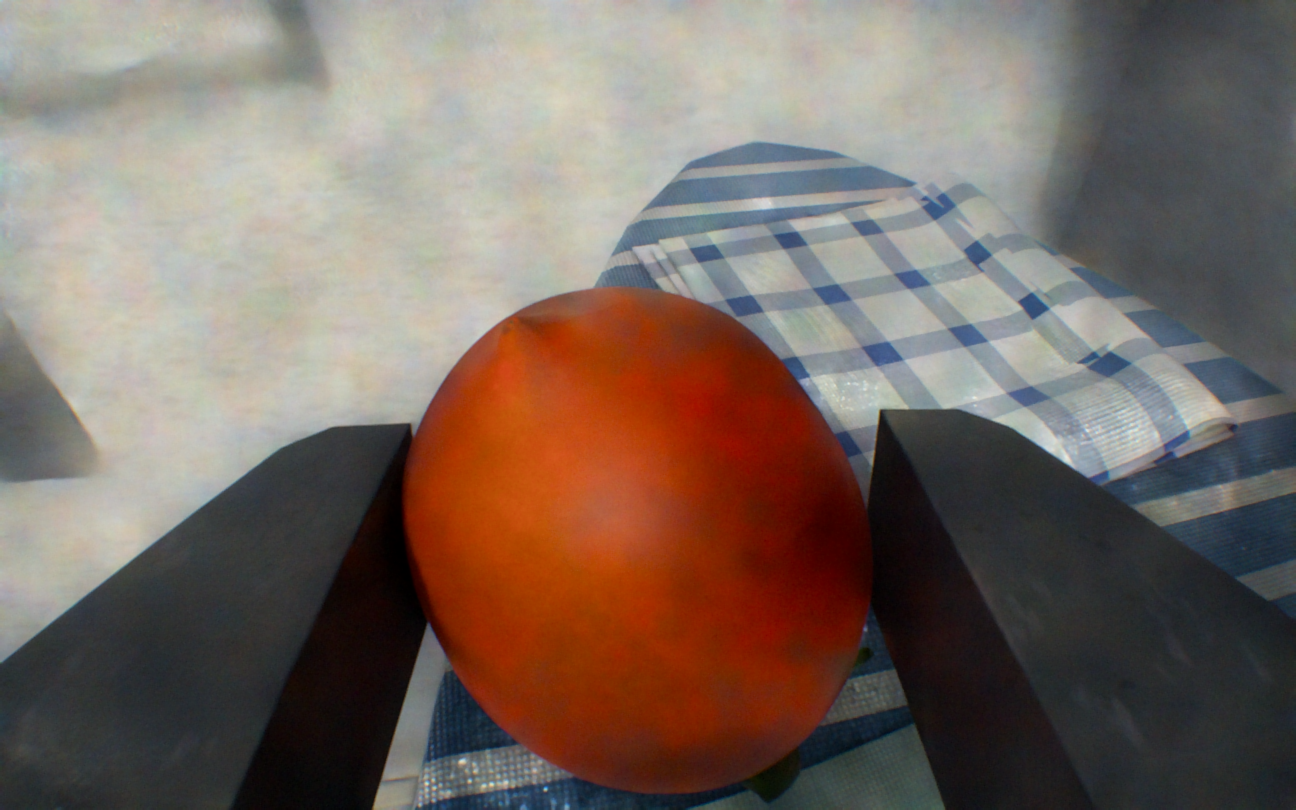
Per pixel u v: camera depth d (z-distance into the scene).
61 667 0.060
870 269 0.288
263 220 0.411
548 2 0.368
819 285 0.280
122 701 0.057
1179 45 0.409
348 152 0.397
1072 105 0.467
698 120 0.427
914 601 0.085
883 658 0.181
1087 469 0.216
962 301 0.276
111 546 0.552
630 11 0.379
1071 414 0.227
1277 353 0.378
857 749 0.164
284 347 0.469
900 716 0.171
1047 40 0.433
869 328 0.263
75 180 0.370
